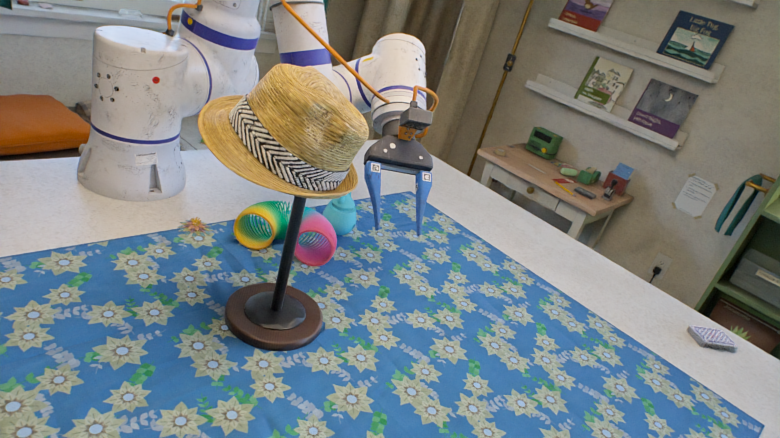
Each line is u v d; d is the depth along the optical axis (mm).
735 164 2370
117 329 750
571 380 928
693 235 2528
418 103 964
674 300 1316
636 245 2706
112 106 978
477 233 1344
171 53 974
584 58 2721
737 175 2372
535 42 2875
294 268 995
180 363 728
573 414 853
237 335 797
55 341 704
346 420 720
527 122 2981
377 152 927
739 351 1181
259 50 2635
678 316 1248
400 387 802
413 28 3184
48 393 635
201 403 681
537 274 1239
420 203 939
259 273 952
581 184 2595
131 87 963
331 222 1103
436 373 850
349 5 2911
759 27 2234
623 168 2619
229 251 986
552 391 889
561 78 2815
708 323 1258
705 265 2515
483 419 791
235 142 647
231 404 693
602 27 2626
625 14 2562
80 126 1832
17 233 872
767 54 2232
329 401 741
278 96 634
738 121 2337
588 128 2766
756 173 2325
